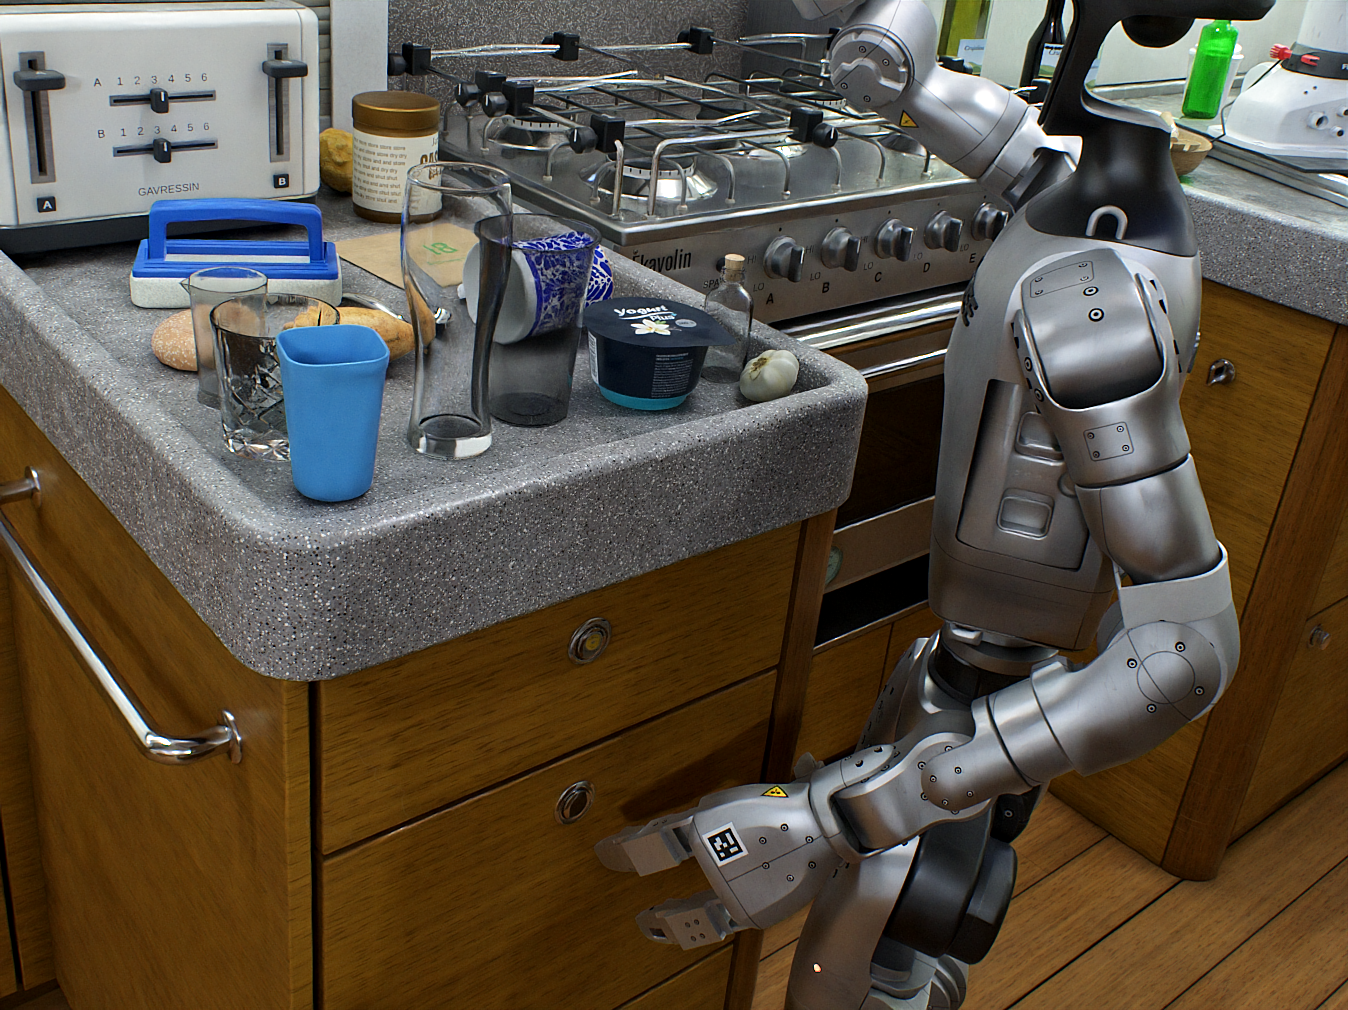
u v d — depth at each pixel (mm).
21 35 1114
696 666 1061
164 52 1191
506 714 944
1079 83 816
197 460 840
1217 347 1761
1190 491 752
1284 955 1860
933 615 2071
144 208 1234
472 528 836
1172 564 756
